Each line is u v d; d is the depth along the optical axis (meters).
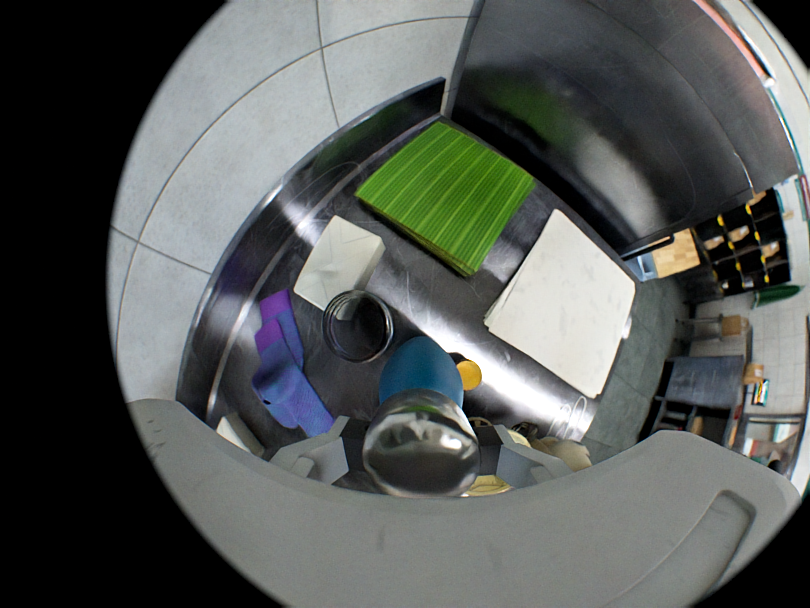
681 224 0.322
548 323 0.357
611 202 0.408
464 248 0.321
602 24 0.125
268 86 0.077
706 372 1.126
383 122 0.283
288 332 0.231
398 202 0.304
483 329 0.333
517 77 0.281
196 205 0.070
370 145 0.301
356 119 0.235
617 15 0.099
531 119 0.352
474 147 0.371
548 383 0.347
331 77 0.142
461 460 0.052
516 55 0.240
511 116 0.367
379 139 0.310
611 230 0.469
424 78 0.286
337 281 0.241
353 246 0.256
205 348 0.119
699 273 1.538
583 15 0.125
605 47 0.159
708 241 1.317
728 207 0.213
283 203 0.204
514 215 0.396
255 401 0.179
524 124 0.370
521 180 0.385
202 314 0.110
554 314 0.364
